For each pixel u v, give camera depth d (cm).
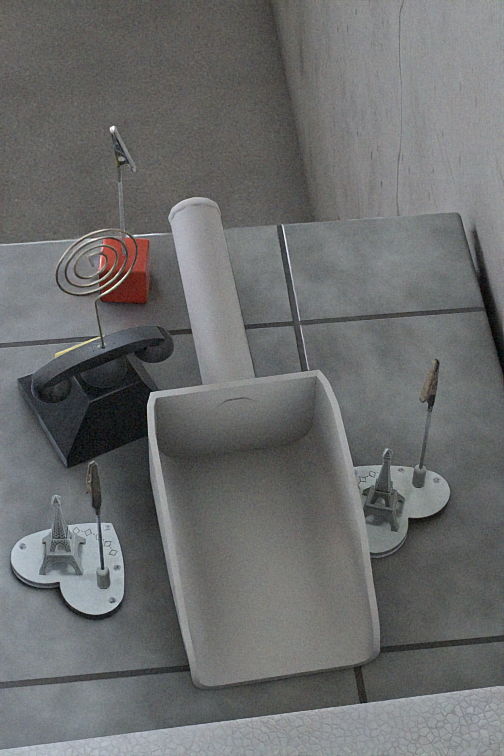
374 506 84.1
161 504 80.0
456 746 74.0
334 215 158.9
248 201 169.4
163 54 182.7
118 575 82.7
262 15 186.9
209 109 177.5
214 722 78.5
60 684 79.6
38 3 187.5
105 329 92.9
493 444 88.6
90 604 81.7
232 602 82.1
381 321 93.6
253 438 87.1
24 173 171.2
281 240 97.2
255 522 85.0
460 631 81.7
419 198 114.3
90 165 172.1
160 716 78.7
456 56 100.1
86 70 180.9
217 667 79.9
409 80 114.9
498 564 84.1
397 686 79.9
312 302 94.4
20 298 94.2
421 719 74.8
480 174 96.4
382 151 127.1
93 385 85.0
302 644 80.8
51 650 80.7
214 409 84.7
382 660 80.7
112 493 86.3
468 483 87.1
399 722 74.7
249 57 182.6
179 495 85.8
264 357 91.9
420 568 83.9
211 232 89.5
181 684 79.7
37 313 93.5
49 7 187.1
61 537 81.4
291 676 80.0
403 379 91.2
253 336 92.8
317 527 84.8
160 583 83.1
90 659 80.4
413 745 74.0
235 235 97.4
